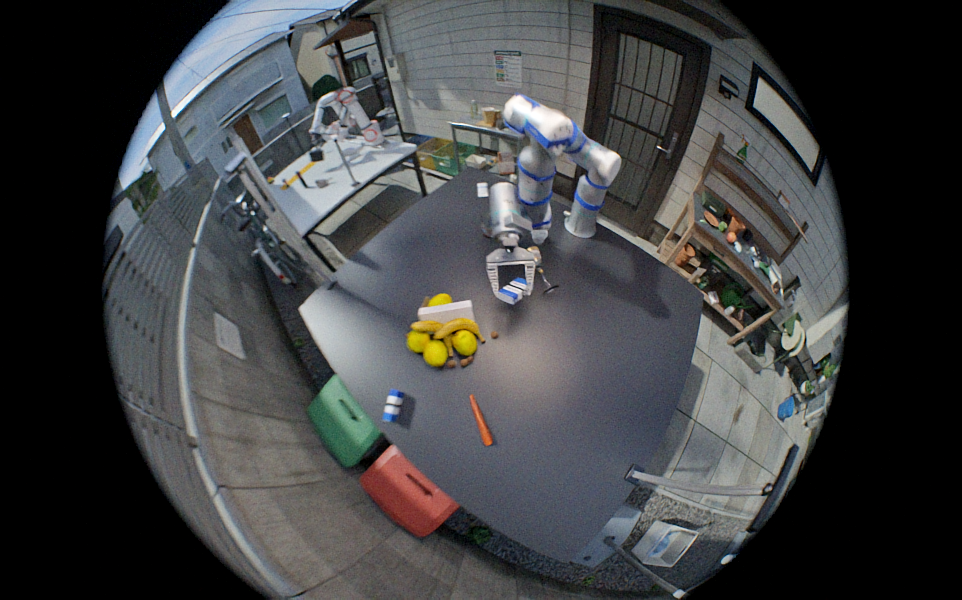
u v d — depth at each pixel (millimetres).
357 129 2736
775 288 665
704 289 1421
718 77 429
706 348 1351
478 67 1711
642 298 823
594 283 883
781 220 589
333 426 896
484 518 485
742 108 430
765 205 683
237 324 1019
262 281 2047
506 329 823
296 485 517
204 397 387
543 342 784
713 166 958
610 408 631
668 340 713
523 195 700
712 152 887
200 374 435
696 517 533
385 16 1386
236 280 1367
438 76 2039
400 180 2883
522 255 702
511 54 1417
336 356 813
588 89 1315
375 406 707
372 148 1794
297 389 1225
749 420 814
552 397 682
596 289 868
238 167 408
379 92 4205
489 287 918
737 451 713
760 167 583
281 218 2940
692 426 1055
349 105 1294
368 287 972
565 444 595
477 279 942
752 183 734
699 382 1224
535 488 529
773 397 752
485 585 464
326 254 2310
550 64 1323
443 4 1127
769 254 815
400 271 1000
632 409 613
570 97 1487
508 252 711
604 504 450
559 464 562
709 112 716
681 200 1431
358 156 1747
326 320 903
